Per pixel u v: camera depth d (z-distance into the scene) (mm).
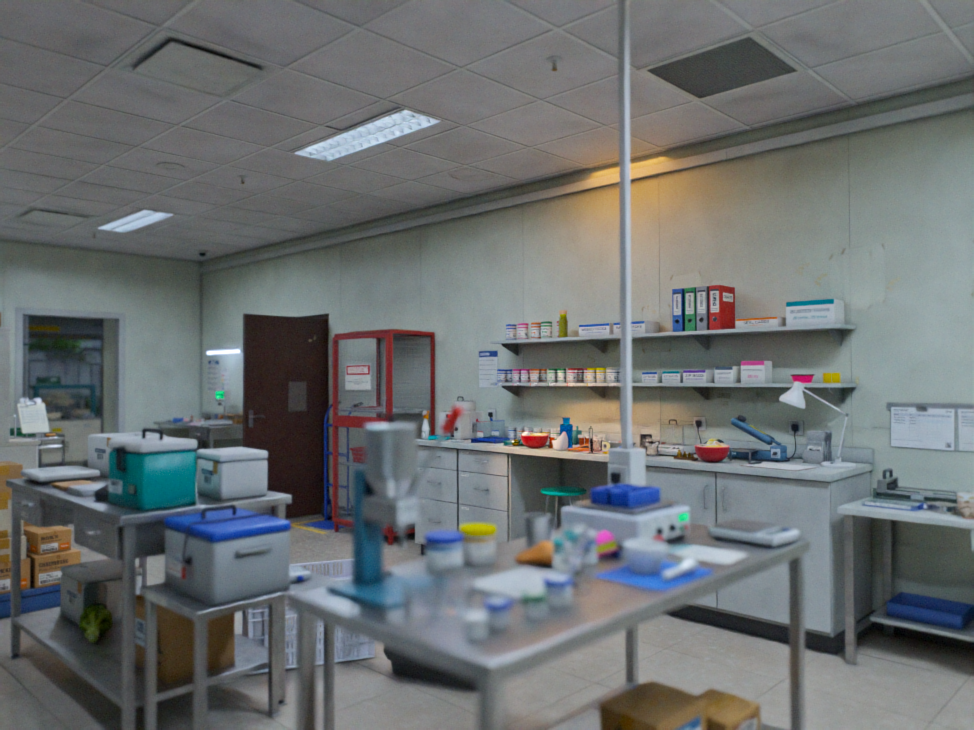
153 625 2779
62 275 8641
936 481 3963
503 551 2320
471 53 3565
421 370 6804
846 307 4283
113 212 6937
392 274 7103
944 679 3467
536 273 5877
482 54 3576
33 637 3536
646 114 4396
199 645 2491
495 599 1640
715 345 4834
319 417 7762
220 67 3676
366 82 3909
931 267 3989
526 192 5956
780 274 4547
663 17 3215
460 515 5548
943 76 3859
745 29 3329
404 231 6987
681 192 5013
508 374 5905
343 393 7626
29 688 3404
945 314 3942
